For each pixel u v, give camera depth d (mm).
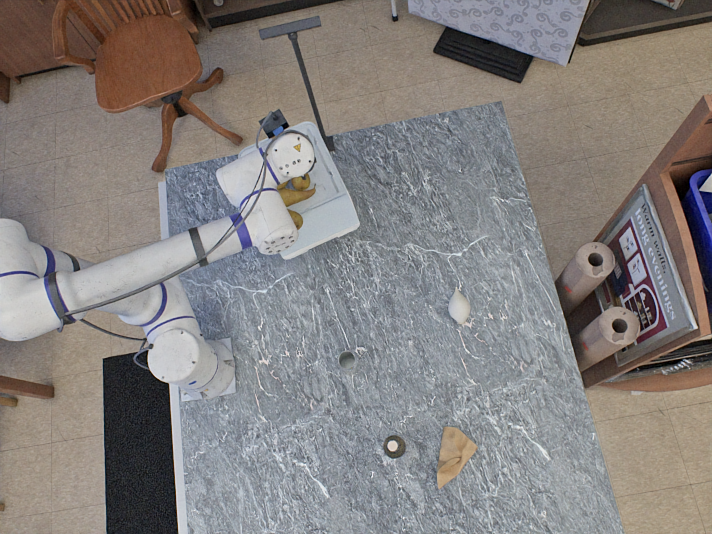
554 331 1892
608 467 2419
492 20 2839
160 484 2600
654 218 1573
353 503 1798
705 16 2934
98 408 2748
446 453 1793
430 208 2076
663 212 1542
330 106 3124
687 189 1664
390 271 2020
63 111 3321
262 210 1331
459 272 1990
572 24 2615
